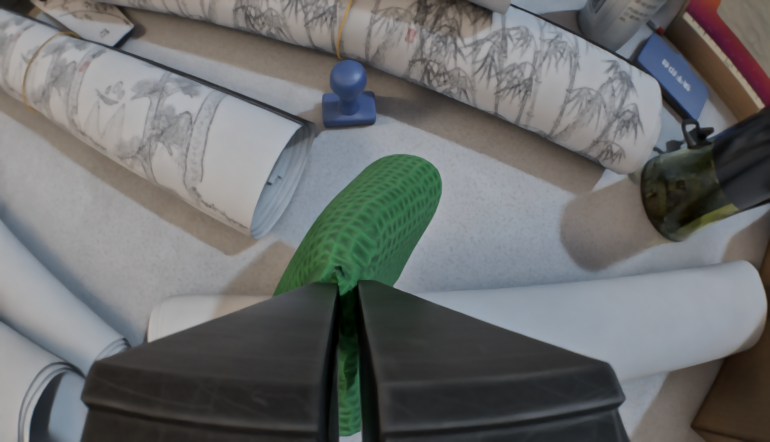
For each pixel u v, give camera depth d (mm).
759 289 280
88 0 337
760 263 364
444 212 336
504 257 334
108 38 320
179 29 346
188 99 262
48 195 301
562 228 344
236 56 345
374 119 333
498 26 282
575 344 255
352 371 130
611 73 286
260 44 349
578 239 343
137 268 301
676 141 377
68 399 220
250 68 344
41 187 302
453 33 282
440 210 336
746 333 274
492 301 269
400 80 354
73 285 290
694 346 267
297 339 54
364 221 142
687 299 271
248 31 319
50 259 291
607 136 295
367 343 60
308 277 121
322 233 137
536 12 387
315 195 328
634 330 260
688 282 282
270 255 316
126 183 313
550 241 340
